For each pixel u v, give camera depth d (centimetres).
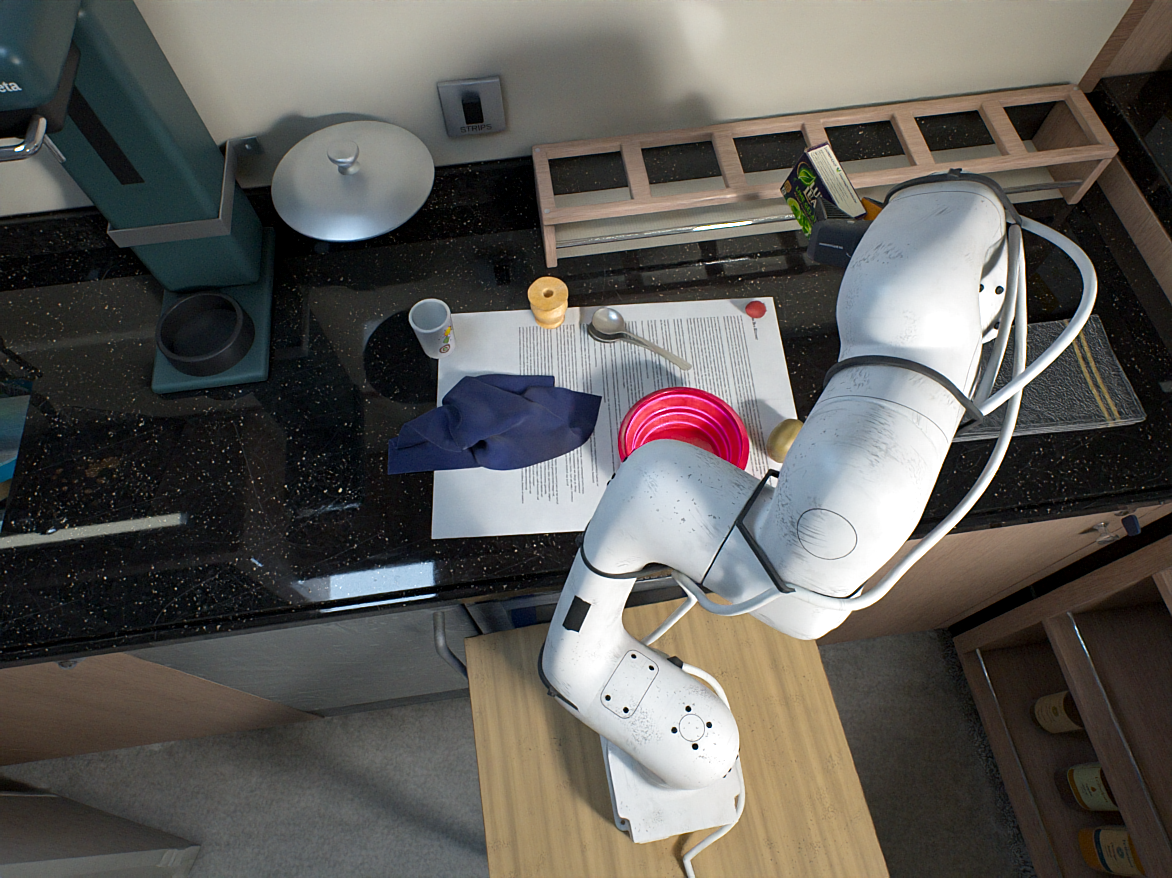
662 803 72.9
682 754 56.2
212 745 157.5
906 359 42.3
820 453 39.3
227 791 153.5
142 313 94.4
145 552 80.3
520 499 82.2
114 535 81.2
